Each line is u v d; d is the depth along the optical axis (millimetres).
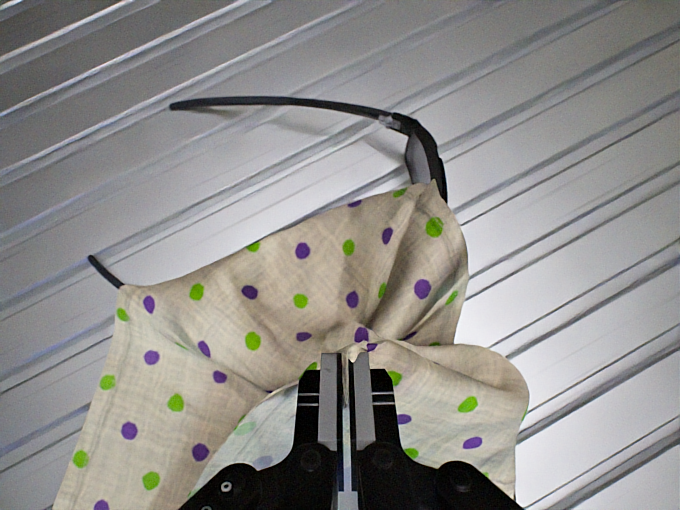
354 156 285
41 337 265
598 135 287
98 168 288
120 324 260
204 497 118
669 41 311
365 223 243
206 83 308
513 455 226
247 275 243
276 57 302
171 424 251
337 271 250
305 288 251
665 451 243
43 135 294
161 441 249
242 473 122
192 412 252
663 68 293
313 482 121
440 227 209
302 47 304
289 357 214
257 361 216
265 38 306
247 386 253
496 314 261
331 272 251
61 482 247
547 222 272
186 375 257
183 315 230
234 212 279
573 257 267
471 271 267
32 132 295
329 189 281
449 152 297
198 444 249
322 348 209
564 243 282
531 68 296
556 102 303
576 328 258
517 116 301
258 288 243
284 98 263
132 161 288
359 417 138
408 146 261
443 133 287
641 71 293
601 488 240
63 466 249
